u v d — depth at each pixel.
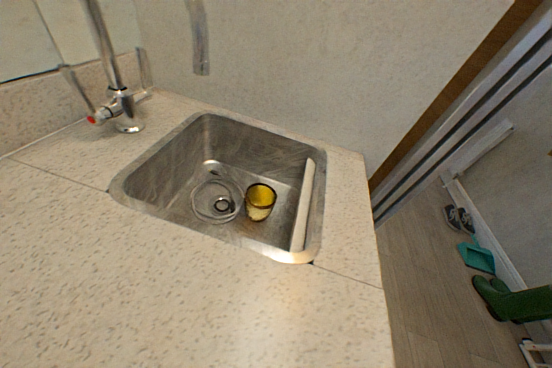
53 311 0.204
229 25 0.425
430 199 2.004
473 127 0.397
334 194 0.410
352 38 0.388
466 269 1.494
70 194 0.294
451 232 1.737
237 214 0.516
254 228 0.509
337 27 0.383
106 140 0.385
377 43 0.383
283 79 0.470
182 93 0.562
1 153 0.311
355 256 0.320
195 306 0.231
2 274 0.216
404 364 1.006
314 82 0.457
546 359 1.150
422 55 0.378
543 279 1.277
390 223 1.662
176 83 0.546
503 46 0.332
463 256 1.561
